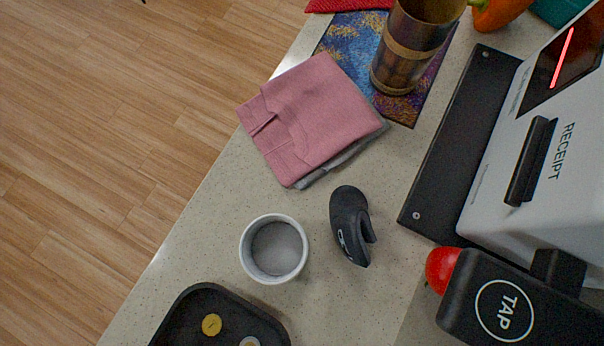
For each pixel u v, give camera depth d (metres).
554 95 0.277
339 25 0.452
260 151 0.397
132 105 1.470
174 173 1.361
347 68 0.430
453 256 0.295
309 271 0.351
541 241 0.239
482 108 0.394
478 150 0.377
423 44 0.305
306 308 0.339
